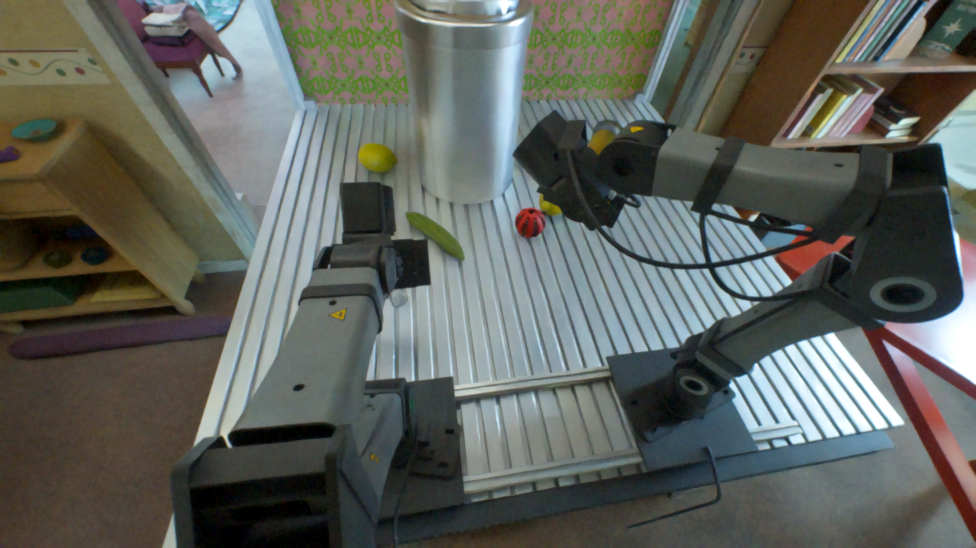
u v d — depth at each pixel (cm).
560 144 42.2
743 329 42.3
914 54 141.1
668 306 78.5
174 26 246.2
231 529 21.4
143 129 130.1
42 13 102.6
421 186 97.3
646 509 134.7
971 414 164.9
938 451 121.1
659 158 36.1
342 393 23.8
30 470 130.3
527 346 70.8
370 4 100.2
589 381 66.5
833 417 65.9
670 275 83.8
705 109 163.9
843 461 149.2
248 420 21.4
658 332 75.0
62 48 109.1
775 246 208.9
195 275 175.6
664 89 339.3
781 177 31.5
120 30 110.4
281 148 250.8
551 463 56.6
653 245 89.2
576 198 45.7
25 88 115.1
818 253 116.8
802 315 38.0
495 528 128.4
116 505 125.7
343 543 19.4
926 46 146.6
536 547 125.9
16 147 111.6
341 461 19.5
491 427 61.3
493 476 55.0
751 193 33.3
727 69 147.9
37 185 110.2
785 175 31.4
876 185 27.7
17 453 133.2
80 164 120.4
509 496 56.5
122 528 122.1
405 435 49.5
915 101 162.2
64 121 120.9
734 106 165.3
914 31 129.0
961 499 117.1
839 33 119.8
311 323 29.3
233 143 250.8
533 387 64.3
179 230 164.8
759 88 150.0
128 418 142.5
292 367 25.5
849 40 126.5
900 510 139.7
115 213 131.7
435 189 93.0
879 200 28.4
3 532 119.6
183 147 135.9
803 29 130.7
